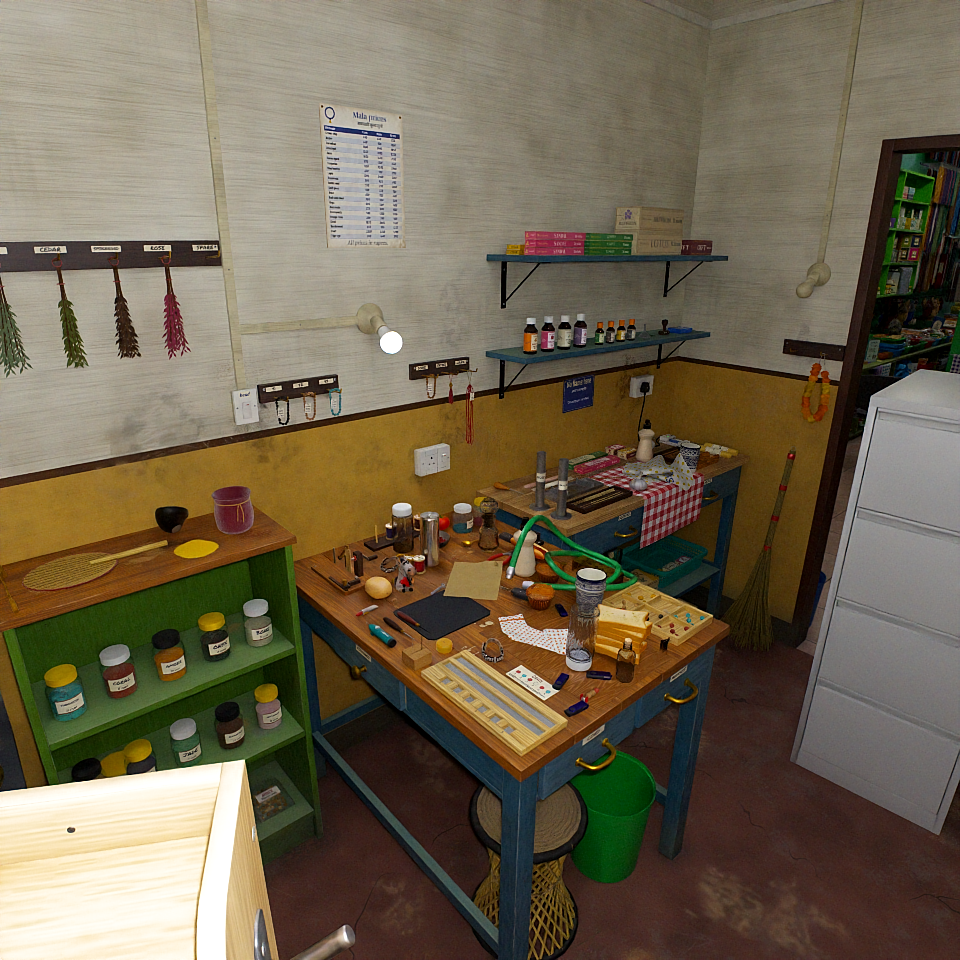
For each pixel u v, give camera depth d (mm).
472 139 1984
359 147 1750
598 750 1367
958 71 2019
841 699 2077
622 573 1831
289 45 1563
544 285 2351
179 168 1479
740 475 2936
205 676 1589
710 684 2667
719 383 2916
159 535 1610
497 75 1980
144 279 1494
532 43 2034
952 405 1709
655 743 2347
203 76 1451
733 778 2187
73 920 463
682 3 2439
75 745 1658
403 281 1958
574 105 2218
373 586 1733
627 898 1775
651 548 3116
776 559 2890
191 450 1673
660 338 2594
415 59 1789
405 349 2028
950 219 7336
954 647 1807
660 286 2813
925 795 1955
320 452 1926
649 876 1839
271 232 1659
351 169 1752
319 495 1963
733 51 2540
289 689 1829
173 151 1462
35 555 1493
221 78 1485
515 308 2288
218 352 1652
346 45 1654
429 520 1878
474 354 2219
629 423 2928
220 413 1698
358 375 1942
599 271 2527
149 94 1399
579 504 2260
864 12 2174
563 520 2142
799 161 2451
